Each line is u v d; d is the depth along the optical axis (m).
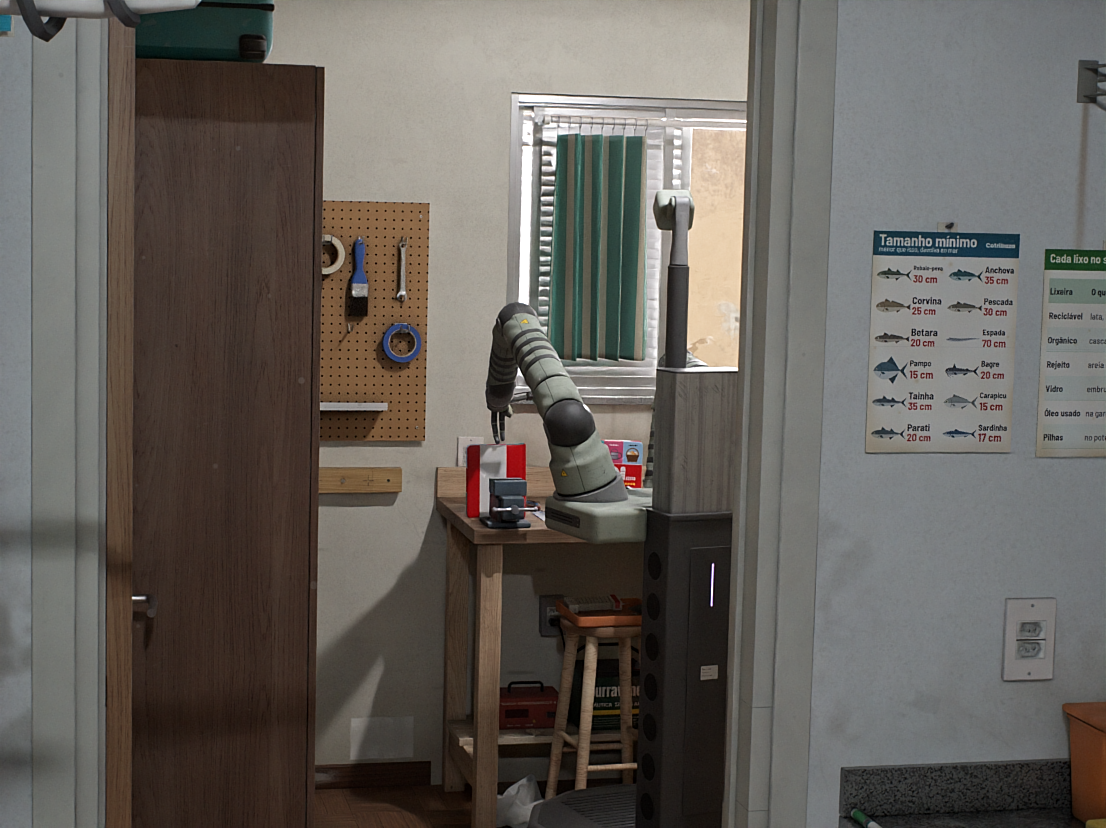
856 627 2.942
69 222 2.634
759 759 2.931
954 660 2.981
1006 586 2.987
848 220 2.875
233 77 3.777
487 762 5.711
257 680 3.904
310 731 3.938
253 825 3.932
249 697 3.904
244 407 3.845
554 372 4.997
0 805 2.701
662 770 4.824
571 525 4.881
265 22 3.876
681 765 4.845
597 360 6.078
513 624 6.277
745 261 2.922
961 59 2.887
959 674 2.985
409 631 6.207
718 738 4.881
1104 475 3.003
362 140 6.022
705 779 4.876
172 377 3.810
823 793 2.957
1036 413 2.969
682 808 4.857
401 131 6.045
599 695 6.086
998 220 2.924
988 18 2.889
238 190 3.801
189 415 3.824
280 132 3.807
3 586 2.672
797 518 2.895
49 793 2.704
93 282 2.658
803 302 2.863
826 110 2.842
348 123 6.008
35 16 1.182
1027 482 2.977
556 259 6.133
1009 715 3.009
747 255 2.913
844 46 2.847
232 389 3.836
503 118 6.107
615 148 6.062
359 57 5.995
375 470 6.088
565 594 6.303
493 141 6.108
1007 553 2.982
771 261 2.857
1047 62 2.916
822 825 2.962
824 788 2.957
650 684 4.858
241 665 3.894
